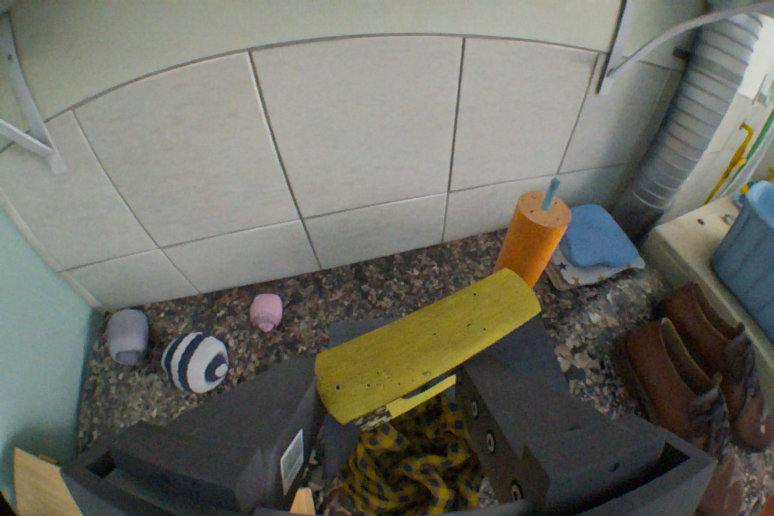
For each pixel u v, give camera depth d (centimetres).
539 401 7.8
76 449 12.8
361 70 23.5
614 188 53.8
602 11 25.7
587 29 27.0
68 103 12.9
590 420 6.4
